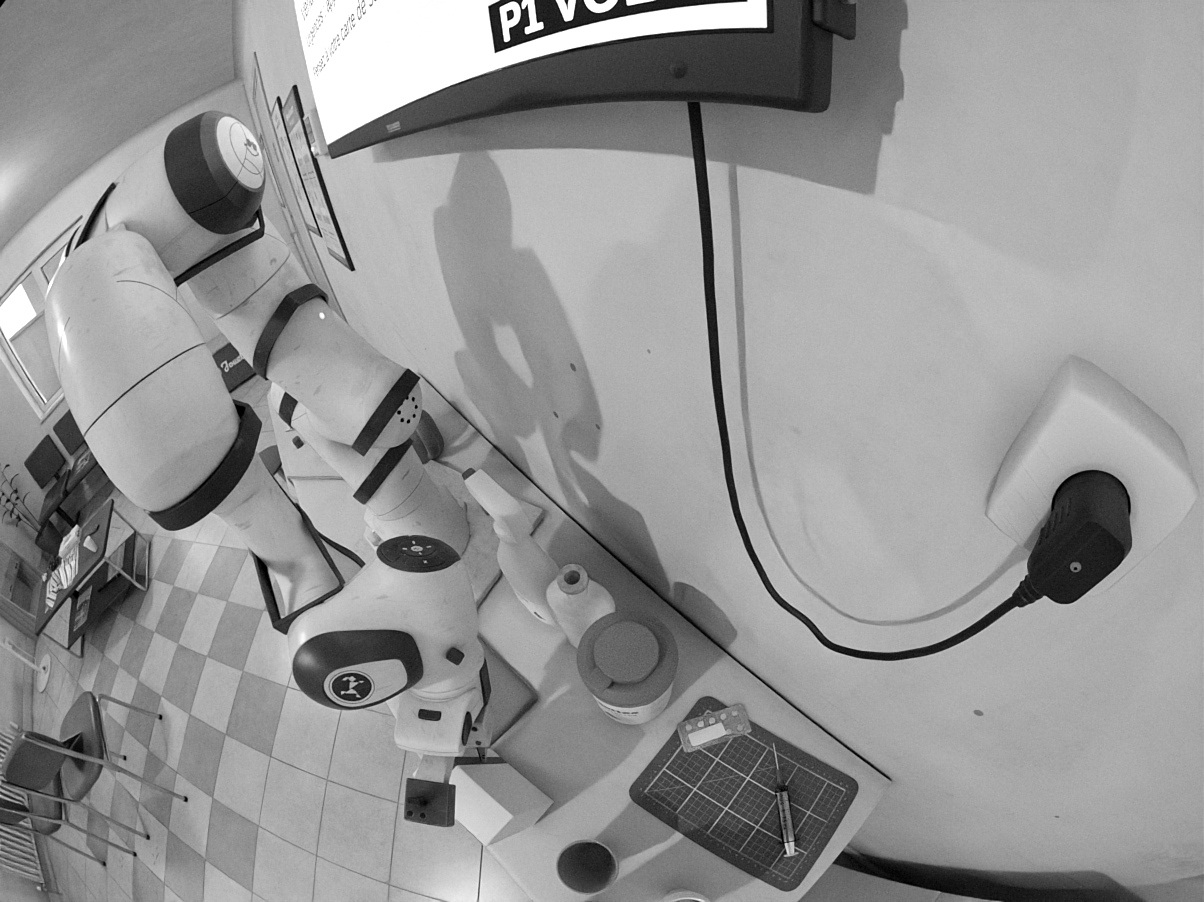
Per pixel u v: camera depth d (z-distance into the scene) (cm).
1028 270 11.2
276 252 30.1
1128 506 9.2
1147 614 10.4
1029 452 12.3
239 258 26.4
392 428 43.5
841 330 20.6
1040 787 20.2
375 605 29.3
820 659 40.4
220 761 98.4
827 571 32.4
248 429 23.0
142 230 14.3
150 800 75.0
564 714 53.8
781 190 18.2
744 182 19.4
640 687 39.9
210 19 61.2
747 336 26.0
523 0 11.9
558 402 53.3
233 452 21.2
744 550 40.4
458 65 17.6
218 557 165.9
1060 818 18.1
